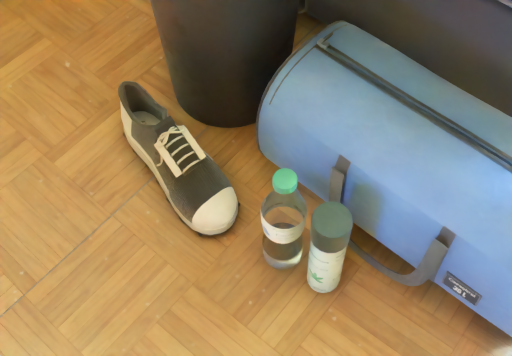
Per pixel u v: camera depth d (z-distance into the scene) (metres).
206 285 0.939
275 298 0.926
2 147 1.111
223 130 1.151
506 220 0.782
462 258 0.808
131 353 0.860
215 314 0.906
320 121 0.912
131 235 0.996
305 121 0.924
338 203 0.842
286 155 0.977
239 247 0.986
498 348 0.868
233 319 0.902
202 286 0.938
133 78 1.237
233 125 1.148
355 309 0.914
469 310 0.911
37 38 1.309
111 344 0.869
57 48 1.290
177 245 0.986
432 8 1.034
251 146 1.127
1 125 1.146
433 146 0.853
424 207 0.828
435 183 0.826
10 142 1.119
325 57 0.966
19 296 0.914
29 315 0.893
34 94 1.202
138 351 0.863
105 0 1.397
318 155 0.919
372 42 1.004
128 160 1.100
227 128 1.155
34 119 1.158
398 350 0.869
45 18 1.353
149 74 1.245
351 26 1.037
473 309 0.863
